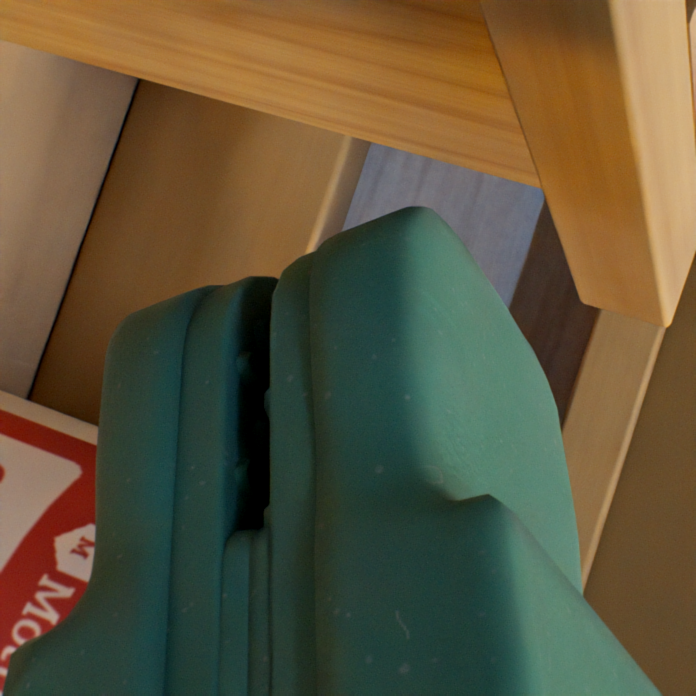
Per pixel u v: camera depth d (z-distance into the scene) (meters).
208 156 0.343
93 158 0.344
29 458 0.252
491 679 0.066
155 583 0.078
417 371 0.081
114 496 0.085
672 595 0.289
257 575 0.077
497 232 0.337
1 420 0.263
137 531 0.082
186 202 0.342
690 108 0.143
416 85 0.163
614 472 0.295
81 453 0.256
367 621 0.070
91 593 0.081
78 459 0.254
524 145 0.168
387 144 0.187
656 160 0.133
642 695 0.084
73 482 0.247
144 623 0.077
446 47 0.149
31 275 0.333
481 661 0.066
